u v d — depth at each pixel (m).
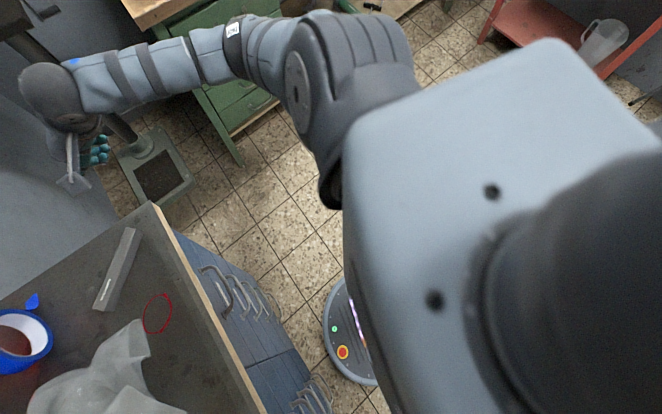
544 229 0.075
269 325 1.061
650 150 0.069
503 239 0.111
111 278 0.537
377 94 0.164
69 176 0.364
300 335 1.375
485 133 0.127
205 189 1.650
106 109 0.372
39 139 1.405
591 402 0.060
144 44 0.370
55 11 1.090
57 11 1.094
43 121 0.386
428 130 0.128
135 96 0.372
